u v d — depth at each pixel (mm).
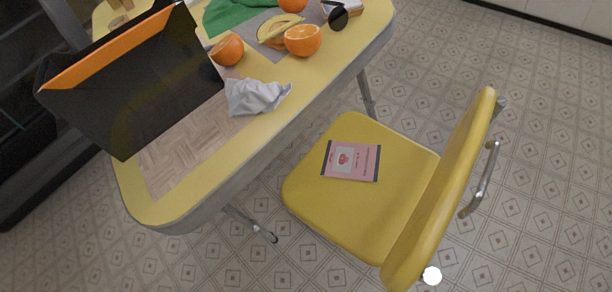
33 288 409
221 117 522
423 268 221
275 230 839
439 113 1251
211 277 653
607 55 1300
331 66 632
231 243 782
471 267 639
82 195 852
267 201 949
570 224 655
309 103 545
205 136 480
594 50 1363
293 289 639
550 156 921
